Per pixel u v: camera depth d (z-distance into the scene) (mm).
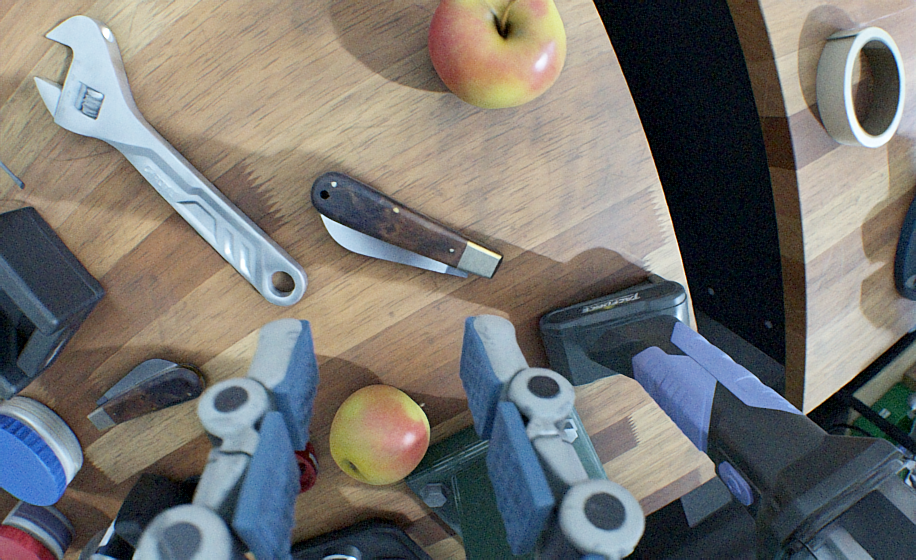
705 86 298
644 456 331
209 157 179
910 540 73
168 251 195
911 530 75
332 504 297
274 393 80
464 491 242
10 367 163
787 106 212
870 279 295
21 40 125
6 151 148
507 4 130
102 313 201
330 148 190
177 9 144
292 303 213
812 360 324
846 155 234
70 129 145
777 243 318
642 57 355
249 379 80
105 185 172
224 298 213
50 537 241
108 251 187
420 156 199
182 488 264
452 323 244
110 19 136
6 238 138
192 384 218
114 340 210
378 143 193
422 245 206
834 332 314
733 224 371
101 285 194
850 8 183
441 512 278
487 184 211
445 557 350
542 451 74
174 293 206
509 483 77
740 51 239
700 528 2021
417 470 263
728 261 413
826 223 258
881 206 261
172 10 143
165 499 239
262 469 63
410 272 226
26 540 218
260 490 59
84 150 161
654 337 203
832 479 96
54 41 132
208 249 200
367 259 218
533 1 129
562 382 90
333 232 202
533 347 261
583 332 228
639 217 233
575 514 61
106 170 169
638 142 212
